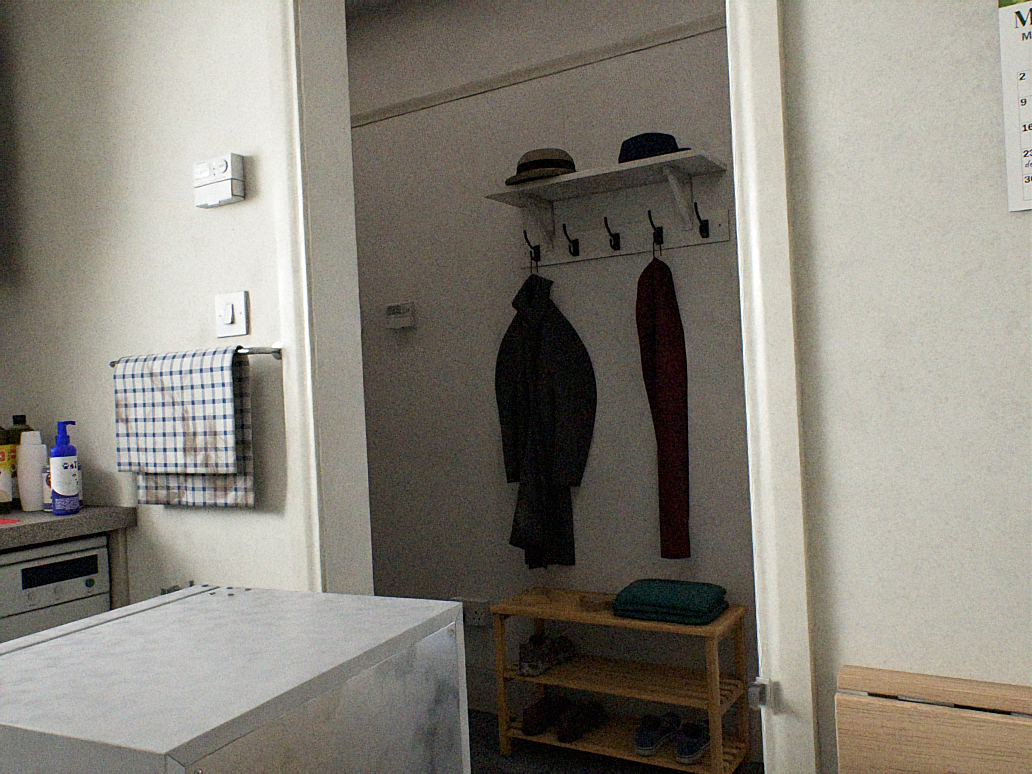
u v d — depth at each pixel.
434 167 3.100
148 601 1.193
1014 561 1.004
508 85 2.925
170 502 1.758
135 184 1.847
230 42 1.681
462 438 3.064
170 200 1.787
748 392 1.153
